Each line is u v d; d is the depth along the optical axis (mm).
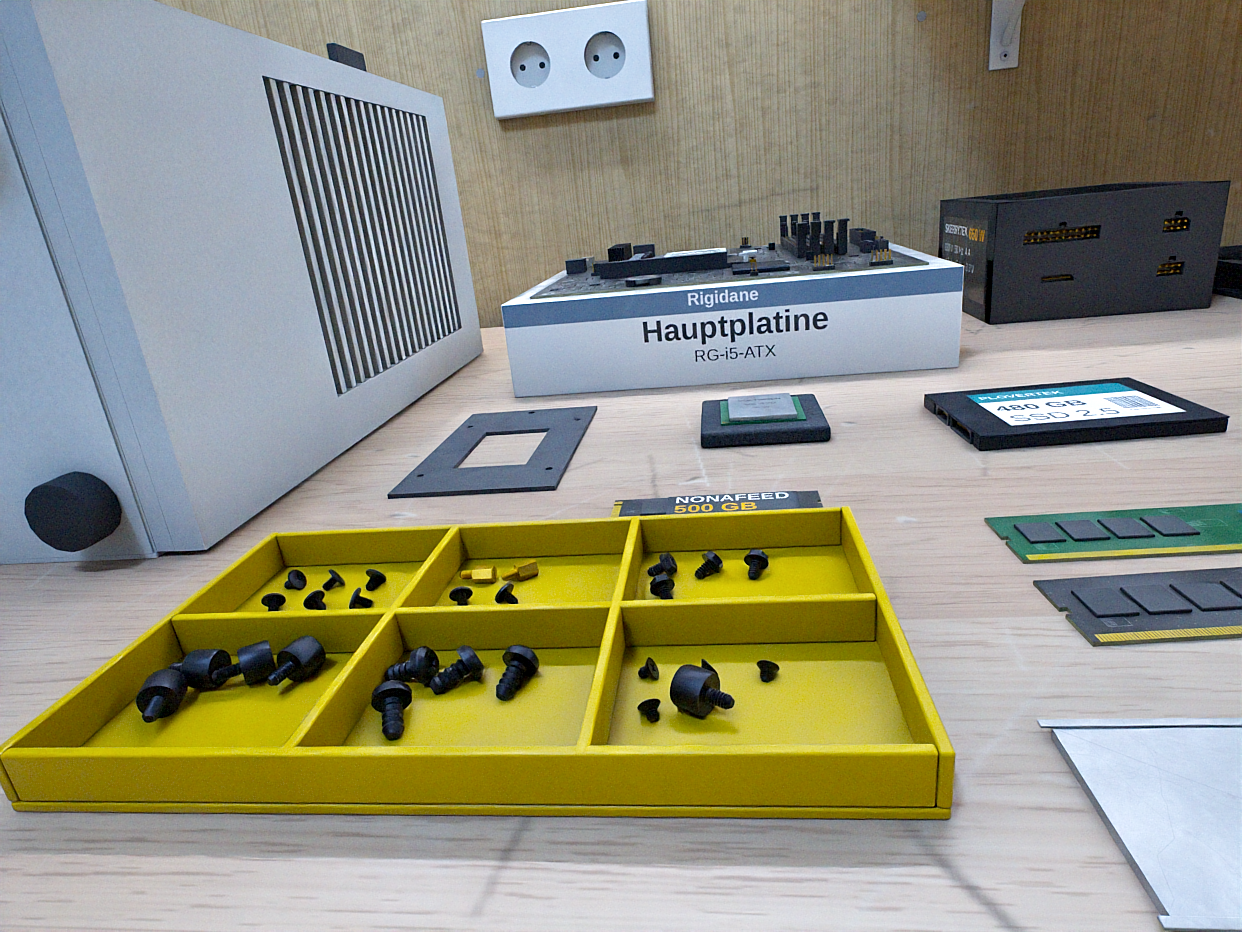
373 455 394
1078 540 231
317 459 372
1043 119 676
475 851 143
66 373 268
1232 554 218
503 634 200
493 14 694
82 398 271
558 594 228
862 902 125
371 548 259
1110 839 132
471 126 730
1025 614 199
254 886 141
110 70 256
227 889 141
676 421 398
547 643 200
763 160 713
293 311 358
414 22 704
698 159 719
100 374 268
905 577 223
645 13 672
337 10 707
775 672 179
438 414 462
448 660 200
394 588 243
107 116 254
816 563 231
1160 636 183
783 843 138
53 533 276
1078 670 176
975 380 416
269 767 153
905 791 138
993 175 696
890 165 703
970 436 322
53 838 157
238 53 327
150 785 158
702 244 745
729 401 382
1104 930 117
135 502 284
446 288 571
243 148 327
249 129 332
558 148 729
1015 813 139
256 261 331
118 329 261
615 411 429
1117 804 136
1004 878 127
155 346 269
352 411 410
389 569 256
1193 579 205
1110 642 183
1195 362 407
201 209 298
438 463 363
